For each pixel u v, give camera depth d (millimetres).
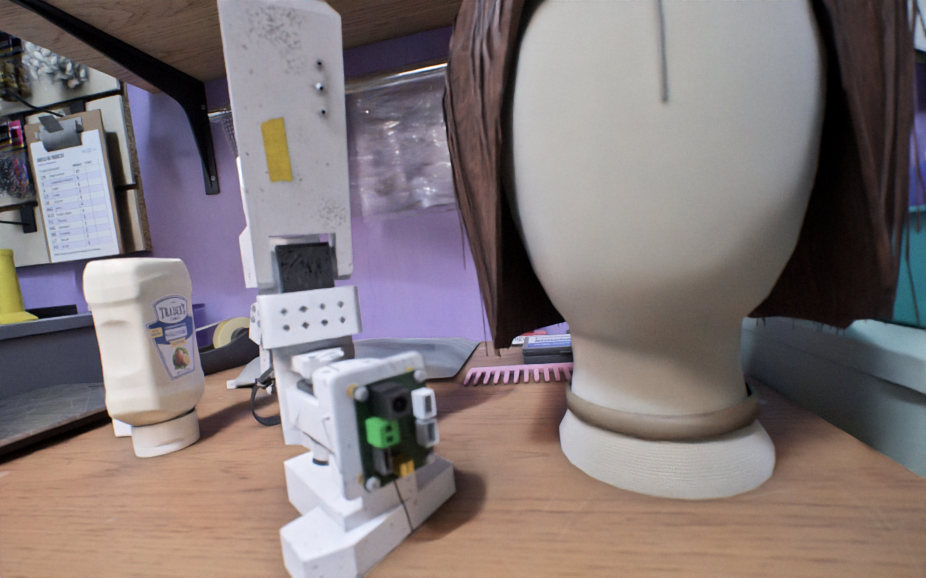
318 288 229
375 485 154
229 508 216
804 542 152
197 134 660
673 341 187
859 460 200
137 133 705
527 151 177
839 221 191
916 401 234
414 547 171
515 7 169
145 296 282
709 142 137
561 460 230
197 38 550
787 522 163
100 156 665
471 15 196
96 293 270
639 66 138
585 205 158
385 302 642
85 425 389
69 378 584
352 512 163
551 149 165
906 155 144
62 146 674
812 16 147
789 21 138
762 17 133
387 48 603
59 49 543
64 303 774
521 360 465
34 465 303
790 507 171
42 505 240
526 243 211
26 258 759
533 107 169
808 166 153
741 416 192
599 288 169
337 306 230
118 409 277
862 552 144
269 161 201
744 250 145
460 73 195
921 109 482
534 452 243
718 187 139
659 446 193
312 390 196
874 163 142
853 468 194
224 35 178
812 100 146
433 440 169
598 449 210
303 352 232
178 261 321
